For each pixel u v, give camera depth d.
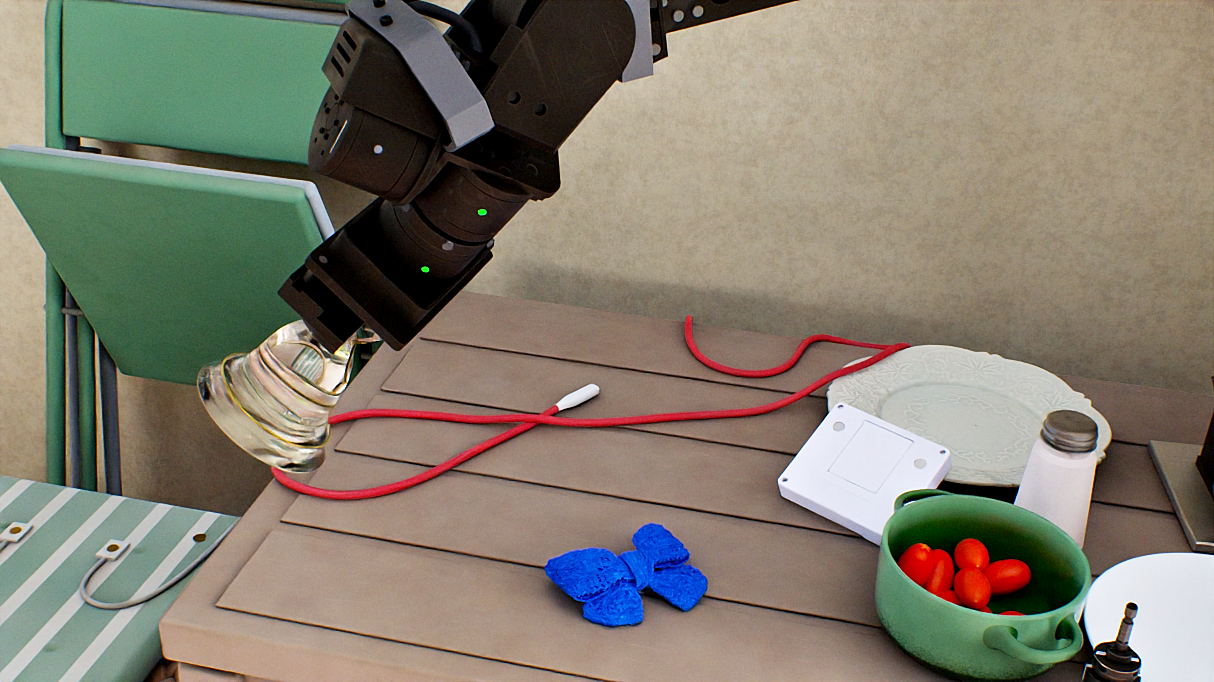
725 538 1.006
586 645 0.892
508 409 1.163
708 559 0.982
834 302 1.438
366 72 0.618
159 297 1.433
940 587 0.930
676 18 0.674
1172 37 1.241
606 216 1.452
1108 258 1.350
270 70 1.396
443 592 0.935
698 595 0.938
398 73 0.624
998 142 1.321
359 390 1.183
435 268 0.709
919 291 1.411
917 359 1.231
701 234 1.437
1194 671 0.887
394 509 1.020
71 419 1.588
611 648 0.891
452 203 0.673
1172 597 0.952
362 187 0.657
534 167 0.681
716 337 1.299
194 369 1.547
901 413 1.162
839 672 0.880
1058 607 0.918
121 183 1.278
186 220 1.304
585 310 1.345
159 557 1.215
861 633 0.920
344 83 0.624
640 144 1.406
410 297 0.702
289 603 0.917
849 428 1.065
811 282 1.434
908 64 1.306
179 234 1.327
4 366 1.740
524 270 1.505
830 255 1.415
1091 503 1.076
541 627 0.906
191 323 1.463
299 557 0.962
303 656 0.885
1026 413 1.172
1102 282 1.363
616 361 1.246
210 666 0.909
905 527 0.938
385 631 0.896
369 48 0.616
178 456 1.743
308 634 0.894
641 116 1.391
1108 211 1.328
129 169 1.273
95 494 1.299
